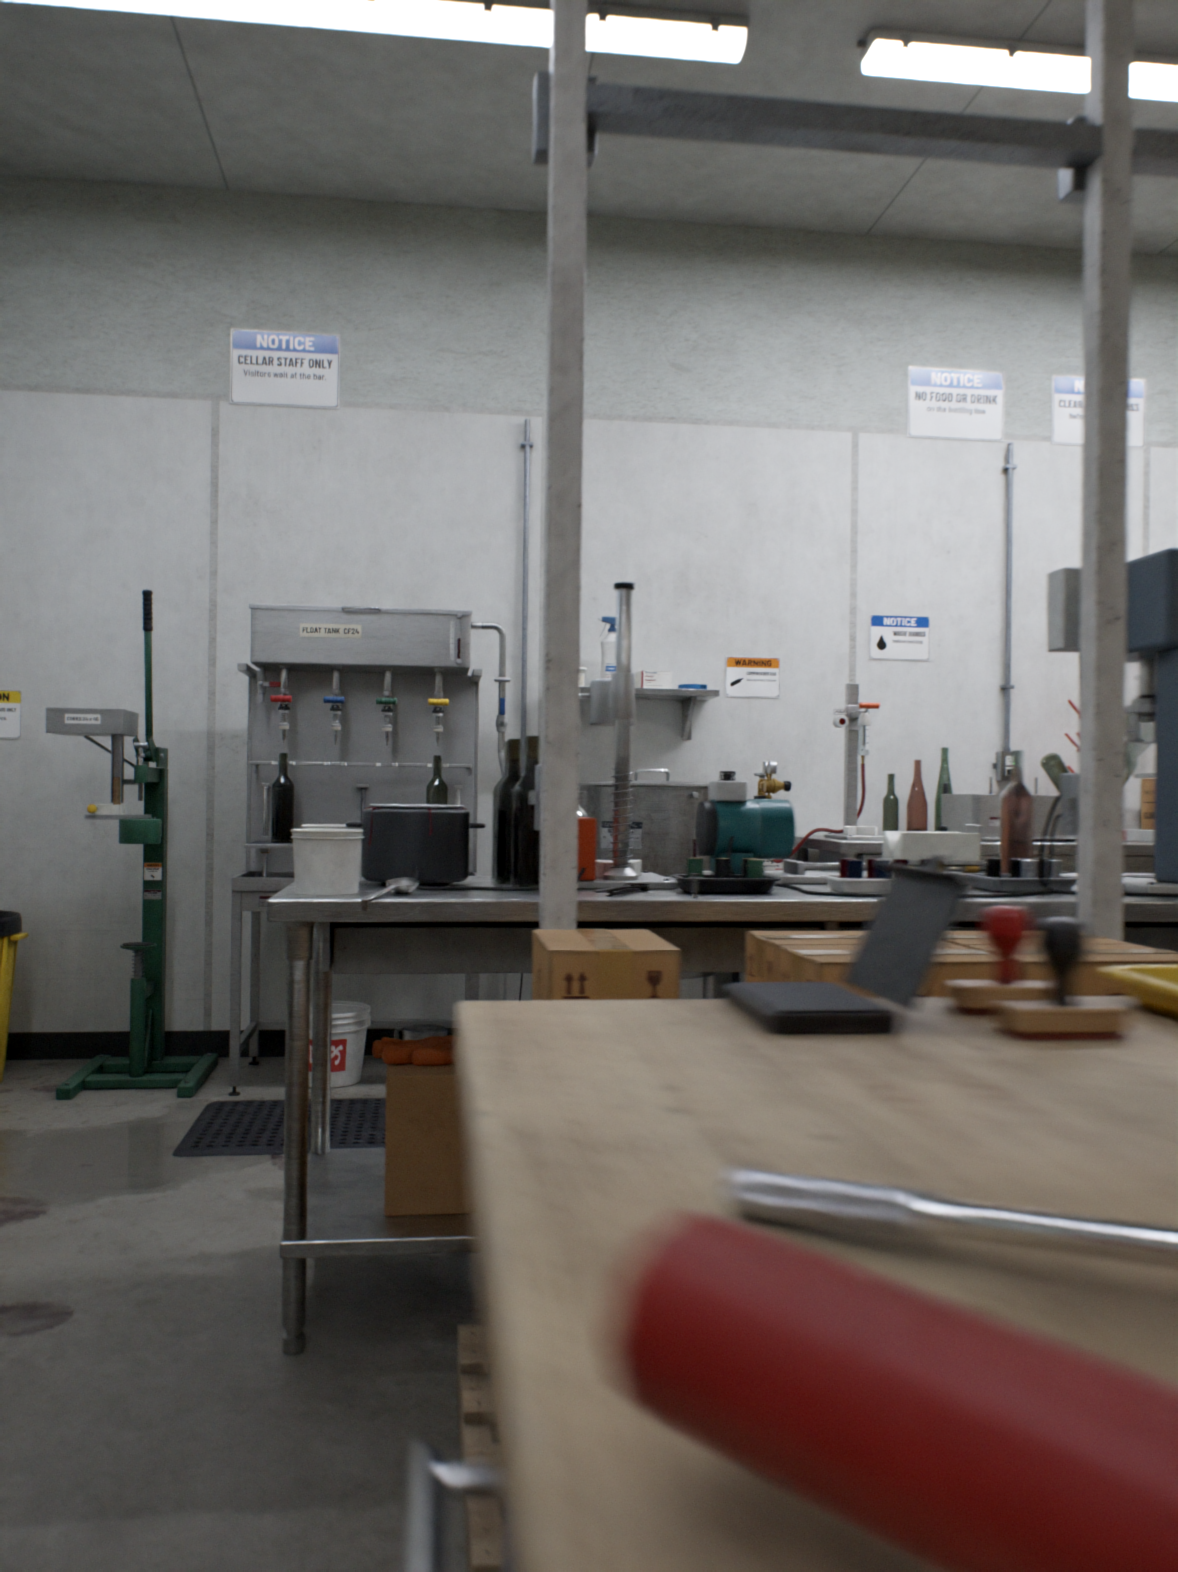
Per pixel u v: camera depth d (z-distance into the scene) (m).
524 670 4.810
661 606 4.908
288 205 4.734
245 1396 2.076
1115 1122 0.503
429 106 4.117
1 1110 3.892
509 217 4.836
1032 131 2.292
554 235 2.190
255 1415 2.013
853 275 5.003
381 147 4.383
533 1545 0.219
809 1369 0.195
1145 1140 0.477
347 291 4.761
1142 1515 0.158
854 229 4.969
